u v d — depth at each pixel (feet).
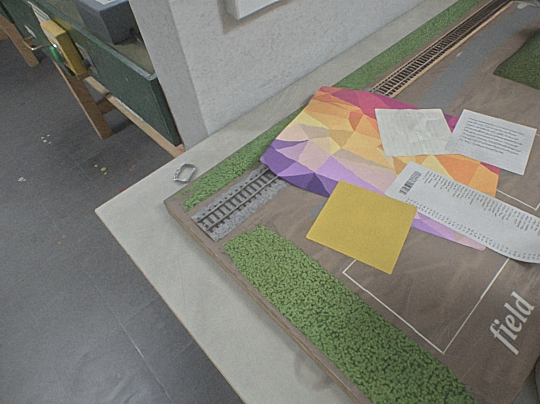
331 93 1.820
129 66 2.000
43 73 7.665
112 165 5.610
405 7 2.554
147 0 1.445
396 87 1.807
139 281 4.254
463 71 1.883
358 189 1.410
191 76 1.584
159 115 2.108
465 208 1.312
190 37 1.478
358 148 1.553
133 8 1.595
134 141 5.950
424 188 1.388
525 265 1.155
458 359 0.991
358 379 0.977
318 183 1.442
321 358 1.020
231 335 1.160
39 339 3.888
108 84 2.612
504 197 1.335
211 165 1.678
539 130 1.553
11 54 8.351
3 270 4.499
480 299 1.094
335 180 1.448
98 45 2.204
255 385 1.059
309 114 1.721
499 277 1.135
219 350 1.132
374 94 1.764
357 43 2.365
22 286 4.330
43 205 5.169
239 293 1.253
